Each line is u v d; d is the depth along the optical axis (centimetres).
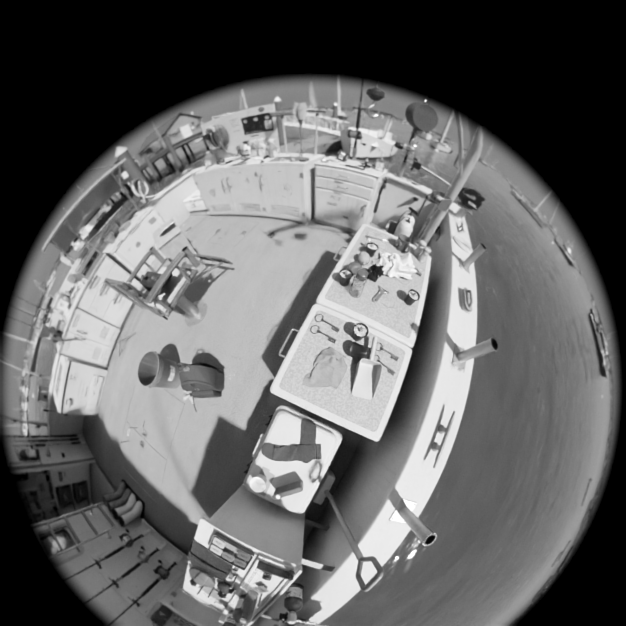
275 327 152.3
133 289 70.5
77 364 97.4
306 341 85.9
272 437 96.4
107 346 139.8
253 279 159.3
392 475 72.6
